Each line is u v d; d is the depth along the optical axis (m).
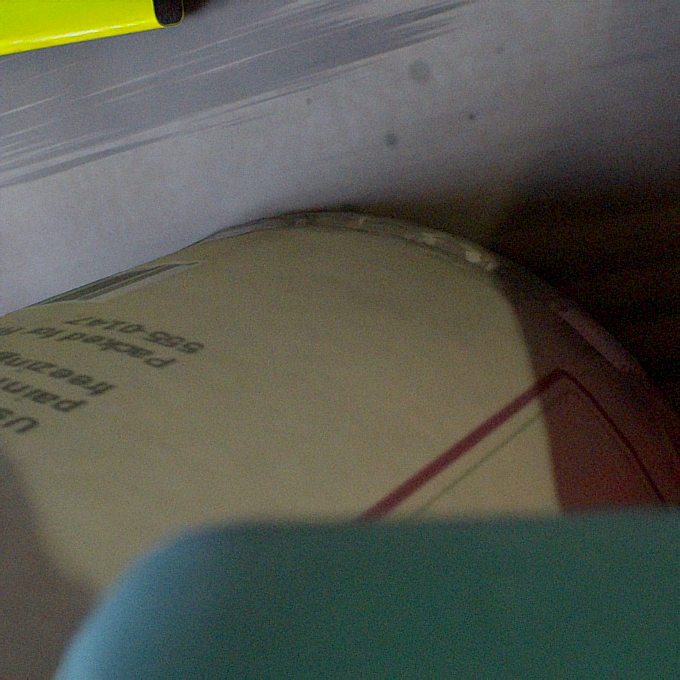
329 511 0.130
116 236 0.219
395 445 0.143
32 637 0.101
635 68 0.178
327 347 0.153
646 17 0.176
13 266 0.230
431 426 0.149
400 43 0.191
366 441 0.141
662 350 0.185
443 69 0.189
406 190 0.196
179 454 0.127
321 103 0.199
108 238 0.220
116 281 0.170
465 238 0.193
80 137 0.218
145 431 0.128
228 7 0.201
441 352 0.162
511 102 0.186
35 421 0.125
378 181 0.198
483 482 0.147
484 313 0.175
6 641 0.100
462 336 0.167
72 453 0.122
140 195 0.216
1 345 0.143
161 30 0.207
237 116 0.205
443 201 0.194
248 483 0.127
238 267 0.172
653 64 0.177
